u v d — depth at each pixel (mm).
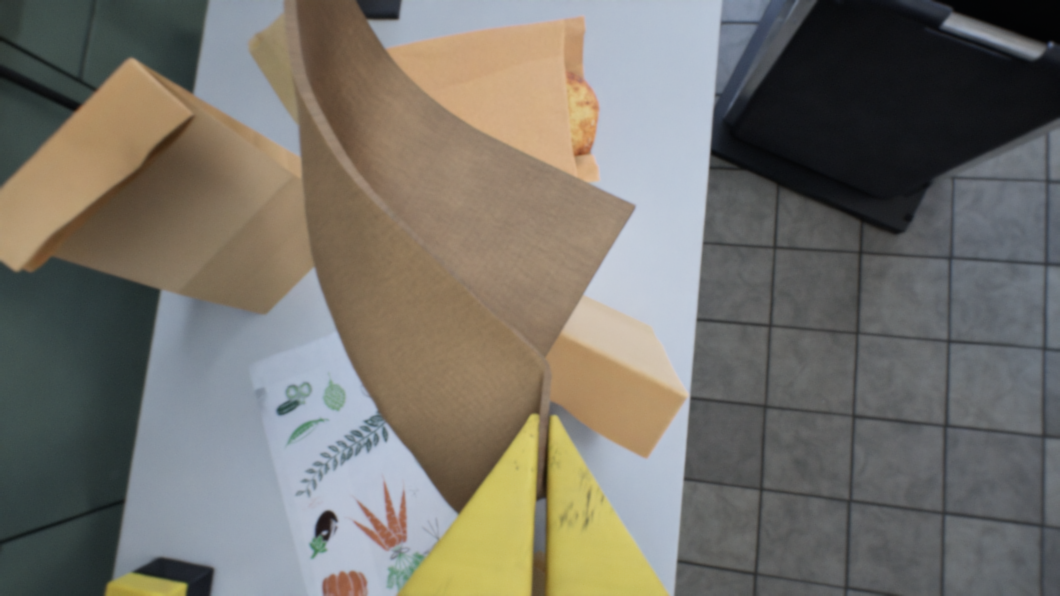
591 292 427
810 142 973
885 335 1045
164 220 330
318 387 452
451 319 189
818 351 1059
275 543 447
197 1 651
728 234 1108
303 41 159
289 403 455
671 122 431
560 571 120
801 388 1057
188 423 470
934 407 1017
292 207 395
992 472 992
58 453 524
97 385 560
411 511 428
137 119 262
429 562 121
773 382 1066
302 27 158
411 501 429
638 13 445
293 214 401
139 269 343
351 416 445
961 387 1014
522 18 460
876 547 1009
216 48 505
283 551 445
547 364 207
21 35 457
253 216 373
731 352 1084
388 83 212
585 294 428
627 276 424
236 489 457
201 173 324
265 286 440
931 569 991
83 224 299
